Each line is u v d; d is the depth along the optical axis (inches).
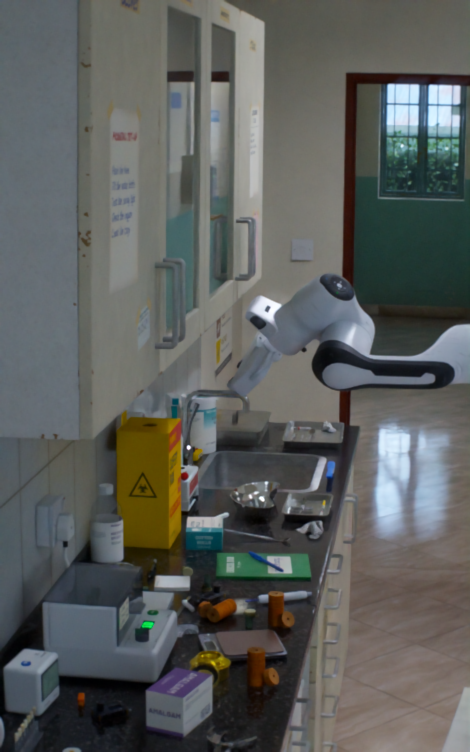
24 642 102.08
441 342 101.24
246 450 166.22
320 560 125.74
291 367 221.39
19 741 86.35
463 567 231.26
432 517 260.06
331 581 144.06
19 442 100.73
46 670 92.48
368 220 510.73
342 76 211.87
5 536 97.92
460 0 207.22
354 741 166.04
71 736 89.13
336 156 214.28
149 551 127.81
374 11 209.35
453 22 207.99
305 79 212.74
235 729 90.65
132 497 128.06
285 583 119.50
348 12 209.92
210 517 132.63
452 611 210.57
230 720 92.03
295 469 164.48
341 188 215.09
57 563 112.42
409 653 193.95
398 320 504.47
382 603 214.11
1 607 97.34
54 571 111.55
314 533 132.38
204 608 110.79
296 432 175.09
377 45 210.25
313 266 217.94
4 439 97.05
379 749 163.84
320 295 101.09
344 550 166.26
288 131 214.59
